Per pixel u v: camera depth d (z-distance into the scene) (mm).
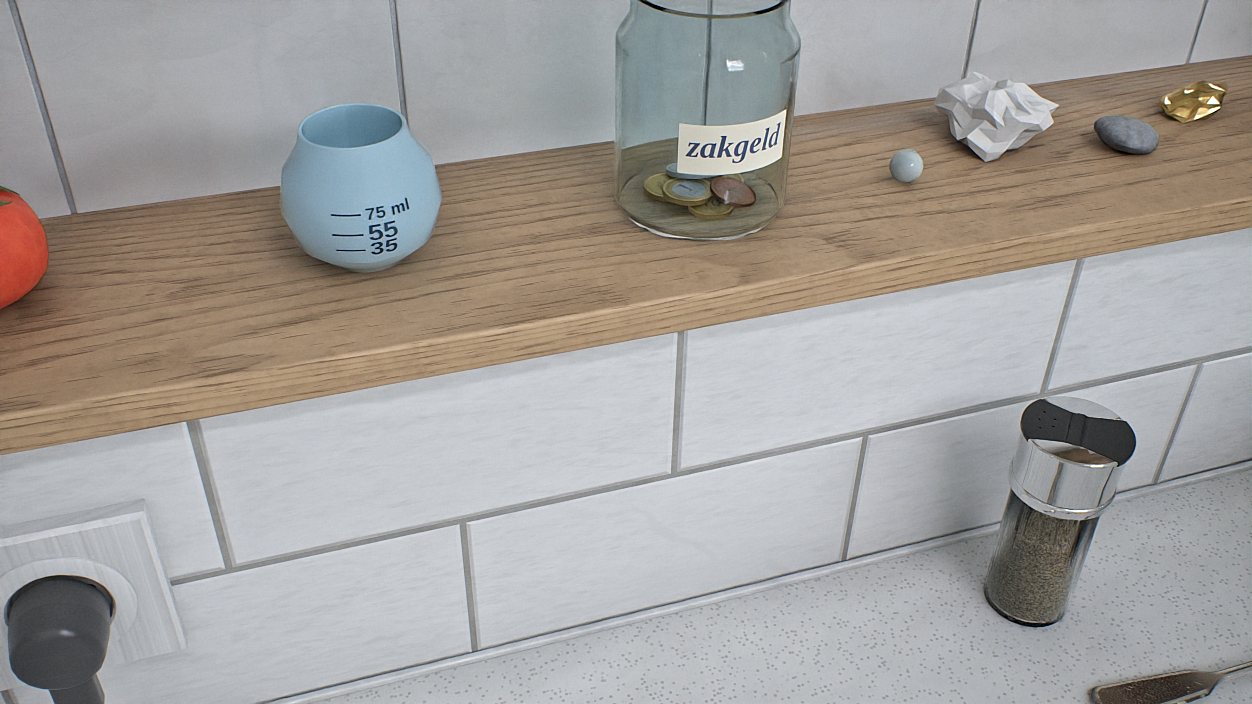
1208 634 598
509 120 567
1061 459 531
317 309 467
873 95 625
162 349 445
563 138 581
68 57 487
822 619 603
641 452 538
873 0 592
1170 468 679
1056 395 609
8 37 475
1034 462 544
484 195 544
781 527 599
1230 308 613
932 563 636
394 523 515
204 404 436
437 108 551
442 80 544
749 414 546
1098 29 647
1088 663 583
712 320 490
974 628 600
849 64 609
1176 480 686
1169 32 664
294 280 484
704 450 550
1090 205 544
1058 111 626
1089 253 539
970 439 607
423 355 454
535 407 502
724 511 578
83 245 504
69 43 484
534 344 468
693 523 576
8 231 442
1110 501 552
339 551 514
